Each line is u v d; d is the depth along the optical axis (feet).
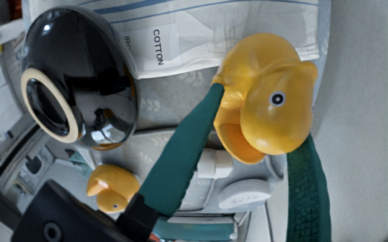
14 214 0.444
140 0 0.313
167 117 0.539
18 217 0.473
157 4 0.321
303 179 0.197
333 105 0.722
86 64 0.235
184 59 0.405
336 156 0.675
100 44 0.236
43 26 0.180
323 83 0.810
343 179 0.572
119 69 0.273
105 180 0.631
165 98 0.494
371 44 0.325
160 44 0.384
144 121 0.558
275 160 0.644
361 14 0.317
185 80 0.452
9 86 3.731
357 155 0.489
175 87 0.468
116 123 0.335
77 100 0.261
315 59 0.363
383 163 0.289
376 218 0.219
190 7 0.324
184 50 0.390
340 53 0.584
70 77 0.233
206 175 0.532
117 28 0.359
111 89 0.281
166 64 0.416
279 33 0.335
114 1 0.309
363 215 0.320
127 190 0.660
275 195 1.613
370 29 0.297
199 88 0.464
